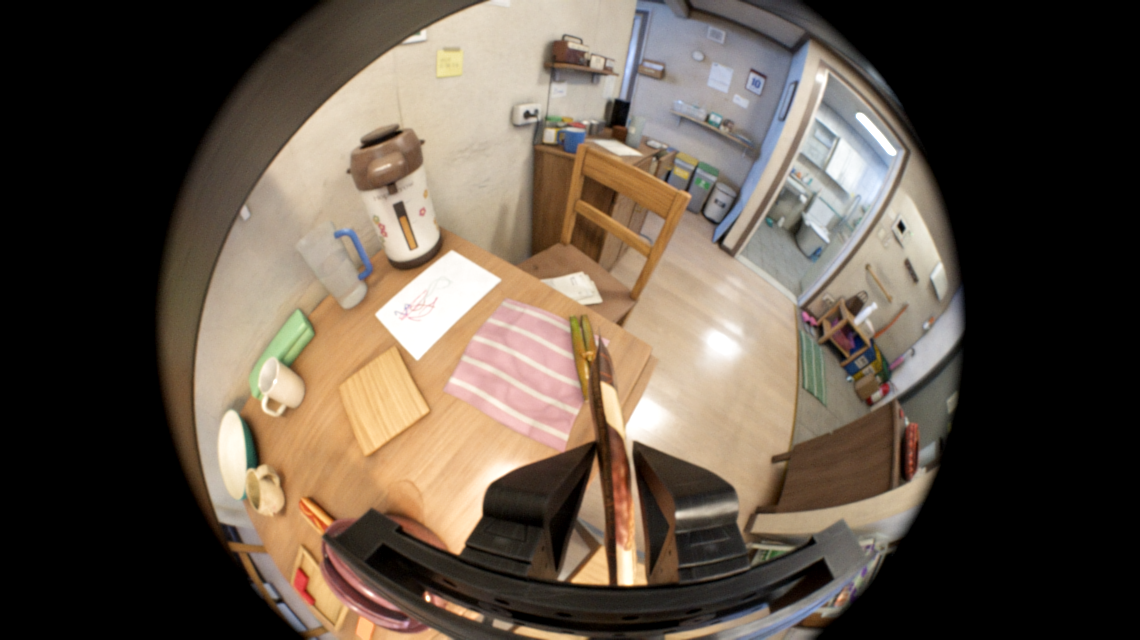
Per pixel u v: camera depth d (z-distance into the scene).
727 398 1.178
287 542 0.127
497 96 0.564
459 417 0.363
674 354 1.308
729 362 1.308
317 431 0.294
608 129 1.146
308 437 0.282
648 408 1.131
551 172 0.919
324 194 0.343
